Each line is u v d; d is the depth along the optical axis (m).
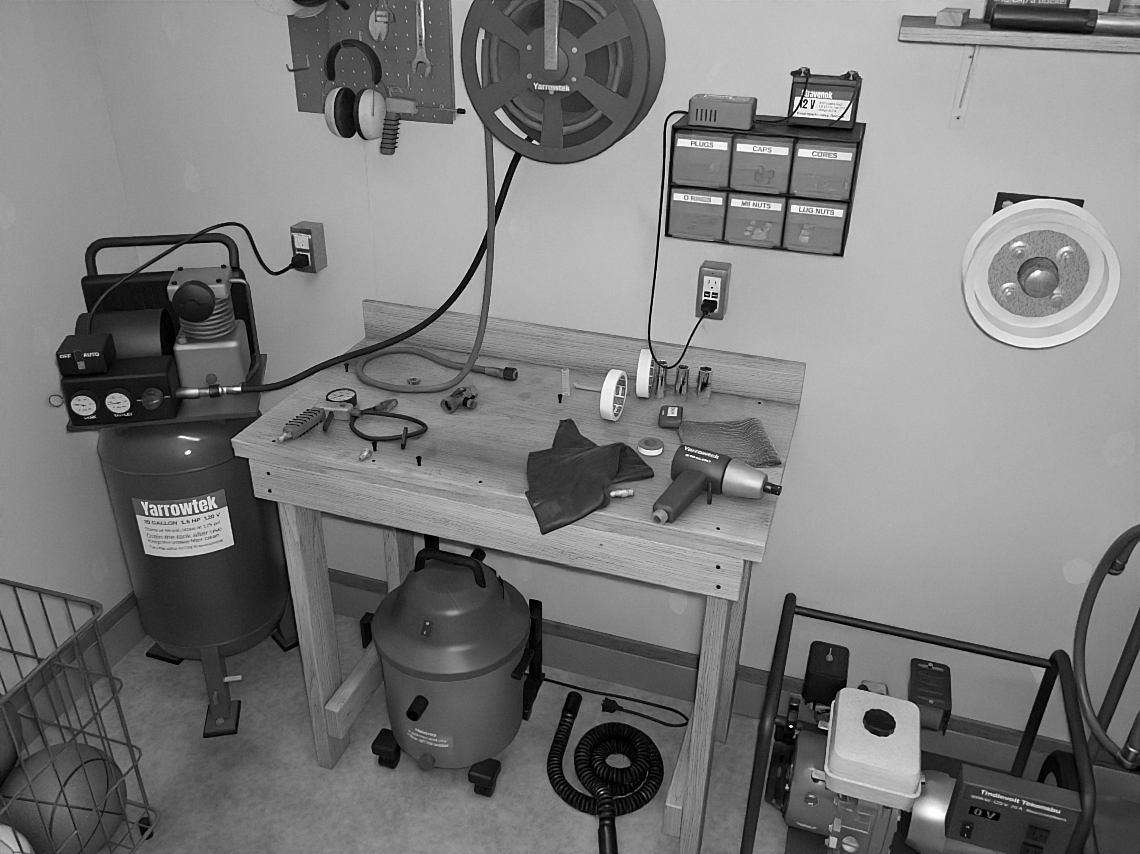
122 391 1.900
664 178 1.845
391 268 2.138
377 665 2.263
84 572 2.362
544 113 1.699
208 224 2.246
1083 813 1.615
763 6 1.652
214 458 2.039
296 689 2.434
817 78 1.598
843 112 1.578
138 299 2.110
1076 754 1.695
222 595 2.185
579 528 1.604
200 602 2.172
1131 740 1.647
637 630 2.384
